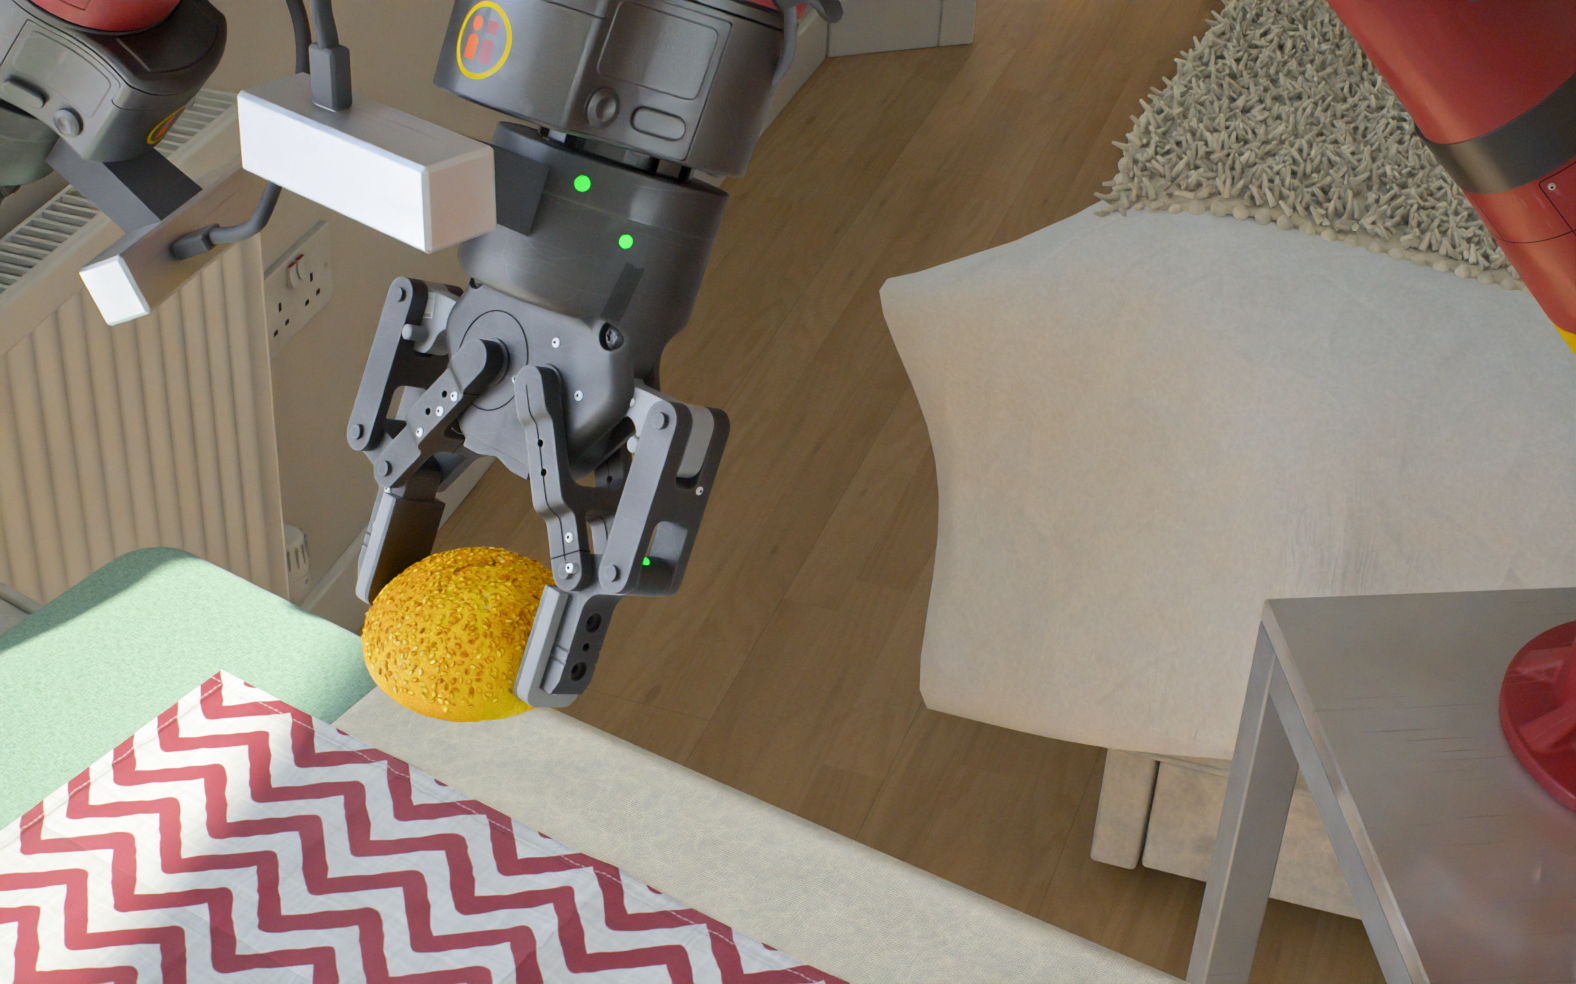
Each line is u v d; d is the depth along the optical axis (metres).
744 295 3.228
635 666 2.576
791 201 3.453
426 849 1.028
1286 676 1.437
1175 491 1.976
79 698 1.099
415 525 0.798
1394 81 0.917
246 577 2.151
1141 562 2.011
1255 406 1.912
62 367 1.777
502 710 0.754
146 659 1.125
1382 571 1.901
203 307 1.966
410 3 2.408
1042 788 2.443
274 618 1.156
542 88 0.689
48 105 0.879
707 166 0.725
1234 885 1.571
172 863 1.011
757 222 3.397
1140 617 2.008
